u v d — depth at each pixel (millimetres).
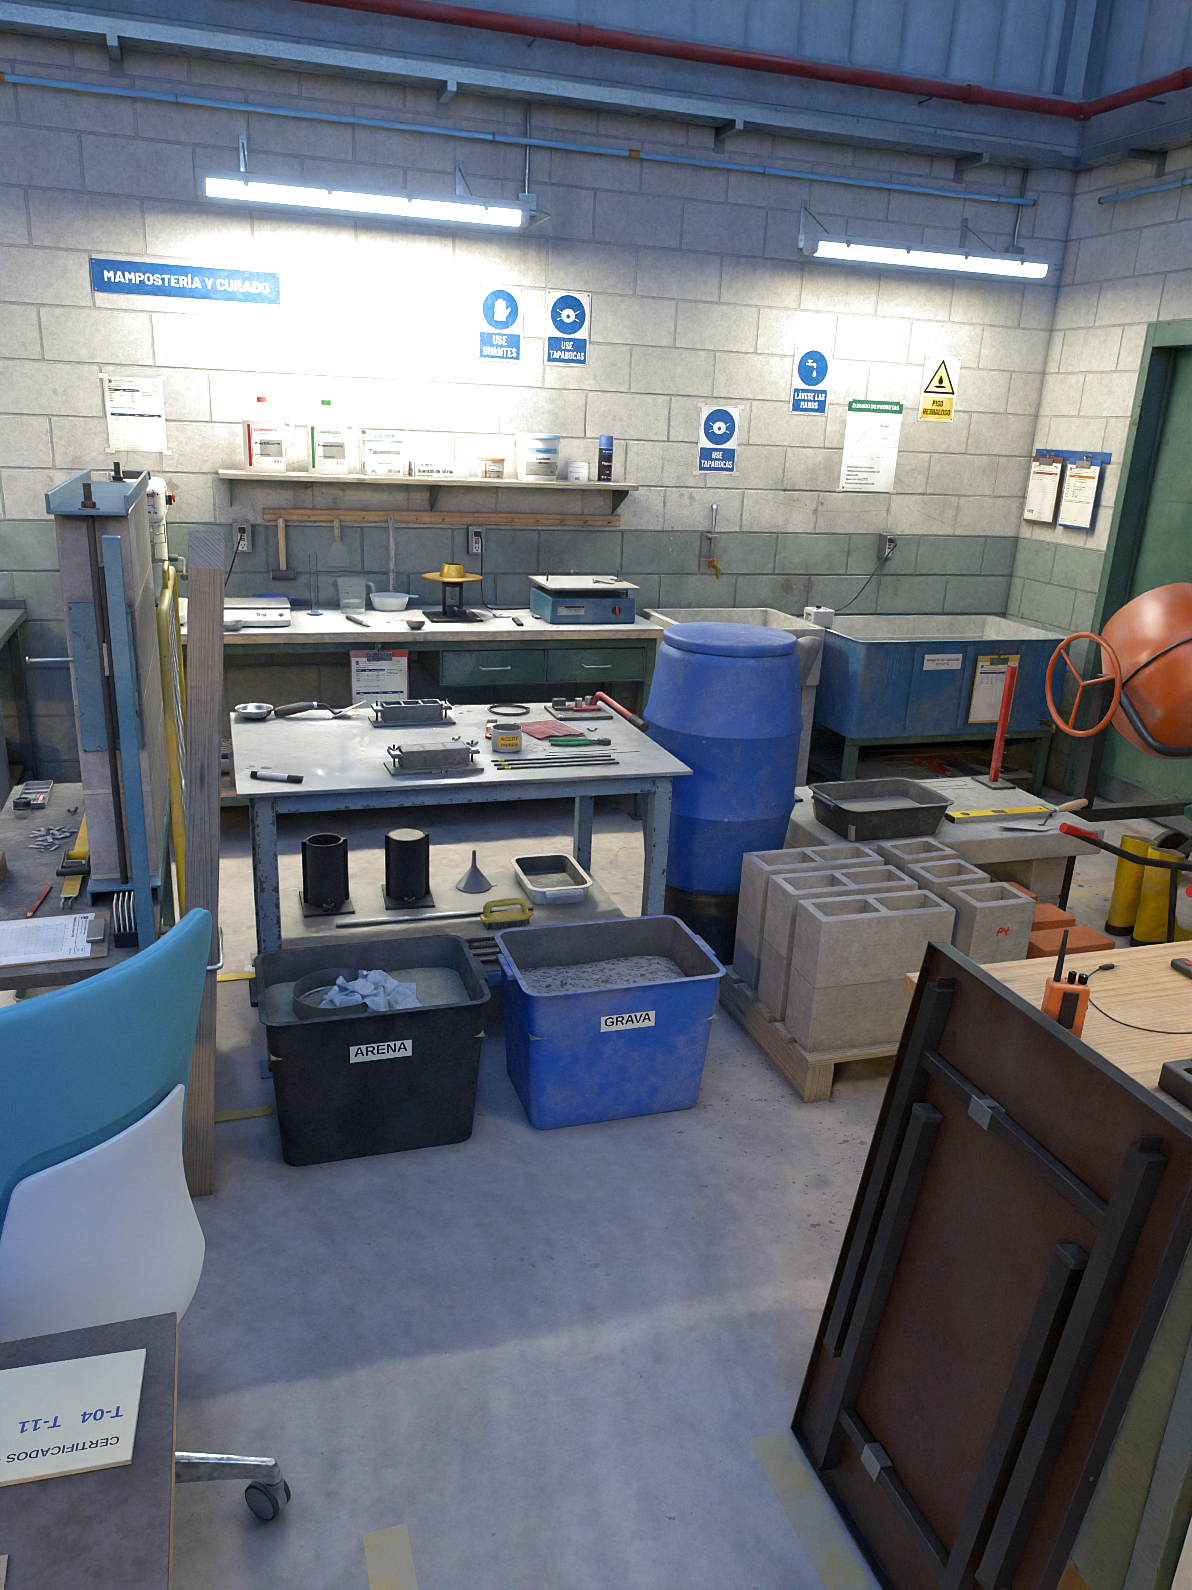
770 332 5256
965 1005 1707
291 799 2828
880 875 3273
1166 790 5327
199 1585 1726
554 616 4816
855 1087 3119
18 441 4484
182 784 2999
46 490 4568
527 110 4635
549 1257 2434
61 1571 912
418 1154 2751
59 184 4258
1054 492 5688
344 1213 2537
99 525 2343
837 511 5647
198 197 4405
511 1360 2164
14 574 4629
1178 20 4945
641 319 5061
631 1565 1787
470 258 4769
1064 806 3852
